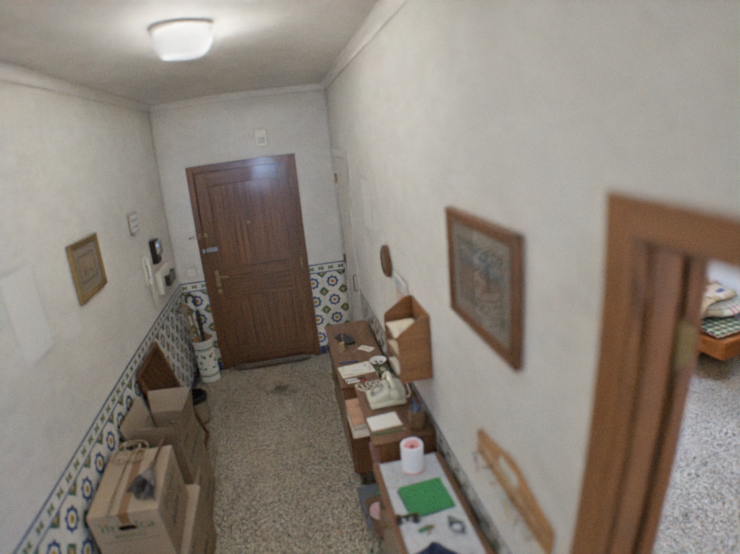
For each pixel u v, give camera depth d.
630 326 0.693
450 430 1.803
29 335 1.729
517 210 1.023
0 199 1.629
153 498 1.940
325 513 2.777
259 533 2.635
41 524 1.542
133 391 2.809
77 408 2.036
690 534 2.224
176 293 4.316
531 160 0.926
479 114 1.133
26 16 1.209
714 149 0.486
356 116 2.875
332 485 3.027
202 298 4.569
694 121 0.507
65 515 1.715
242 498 2.943
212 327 4.668
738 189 0.463
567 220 0.833
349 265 4.424
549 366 0.972
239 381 4.543
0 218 1.618
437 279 1.706
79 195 2.401
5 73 1.698
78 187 2.396
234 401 4.180
